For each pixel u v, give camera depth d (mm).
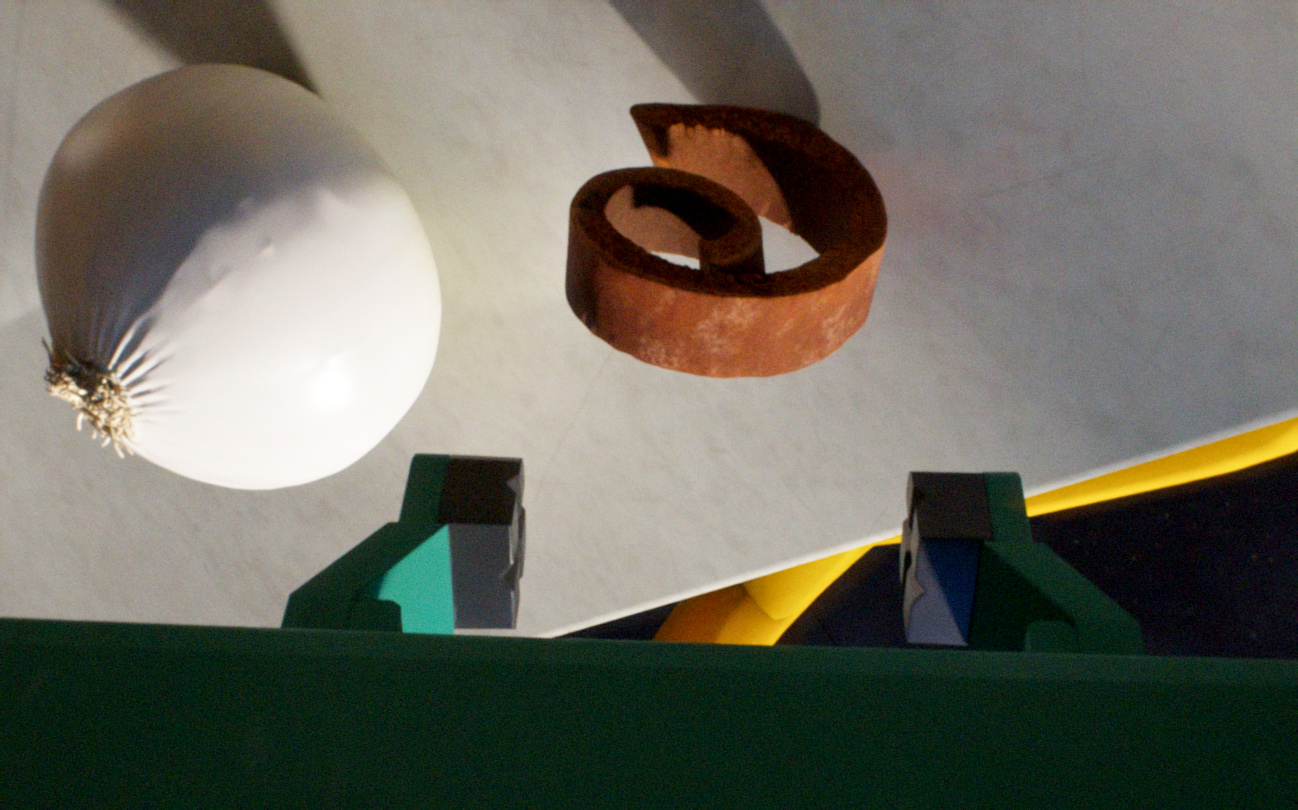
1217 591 1401
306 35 411
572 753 216
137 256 373
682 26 345
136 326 375
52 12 467
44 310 397
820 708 222
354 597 247
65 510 628
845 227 330
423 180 415
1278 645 1393
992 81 310
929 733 219
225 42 430
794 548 409
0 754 214
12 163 521
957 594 266
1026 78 306
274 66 424
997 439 355
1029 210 321
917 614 269
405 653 228
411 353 398
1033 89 306
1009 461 356
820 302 315
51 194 391
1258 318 304
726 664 227
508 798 211
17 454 627
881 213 326
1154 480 755
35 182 519
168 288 372
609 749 217
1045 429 346
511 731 218
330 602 246
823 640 1719
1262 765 216
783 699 223
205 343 375
